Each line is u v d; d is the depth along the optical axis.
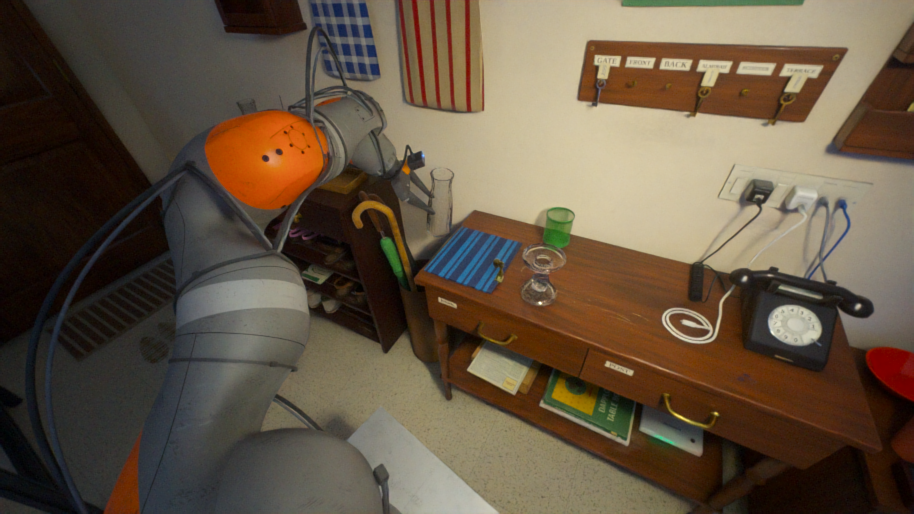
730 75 0.720
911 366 0.842
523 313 0.895
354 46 1.080
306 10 1.133
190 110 1.831
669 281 0.951
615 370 0.843
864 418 0.663
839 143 0.683
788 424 0.694
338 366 1.676
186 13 1.411
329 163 0.532
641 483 1.250
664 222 0.981
